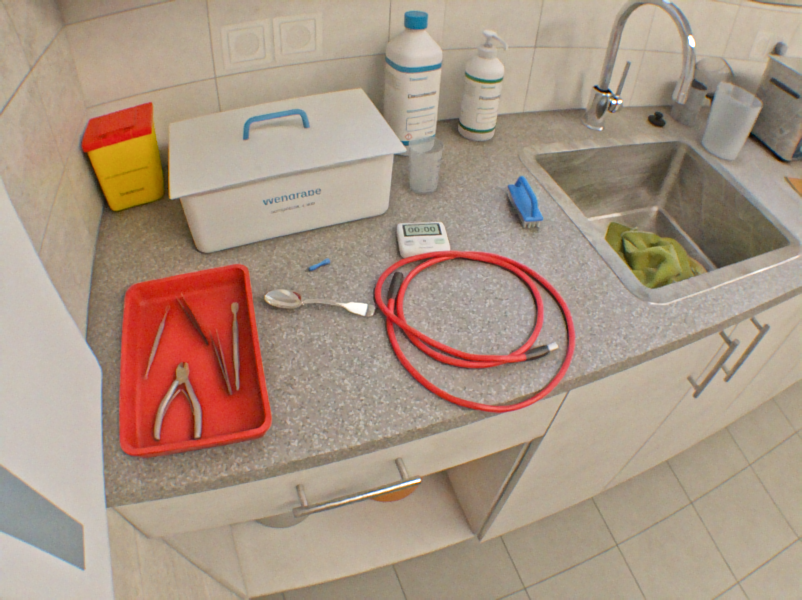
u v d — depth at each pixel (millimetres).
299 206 706
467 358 598
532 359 603
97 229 726
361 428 537
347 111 764
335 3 762
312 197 704
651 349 630
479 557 1254
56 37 574
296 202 699
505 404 575
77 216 632
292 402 553
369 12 793
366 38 826
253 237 714
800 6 1054
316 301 642
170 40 702
